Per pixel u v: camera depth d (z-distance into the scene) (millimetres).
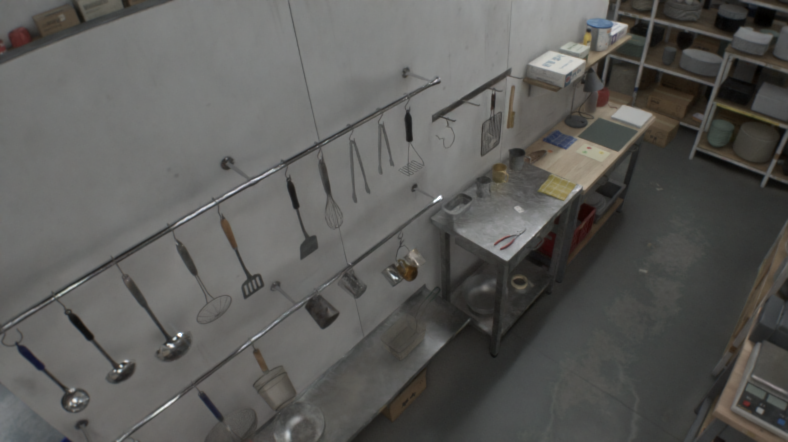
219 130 1295
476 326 2648
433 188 2256
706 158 4060
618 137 2878
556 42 2570
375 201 1959
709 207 3568
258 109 1360
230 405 1811
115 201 1152
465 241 2230
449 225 2283
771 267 2382
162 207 1260
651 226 3448
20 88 891
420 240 2372
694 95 4422
